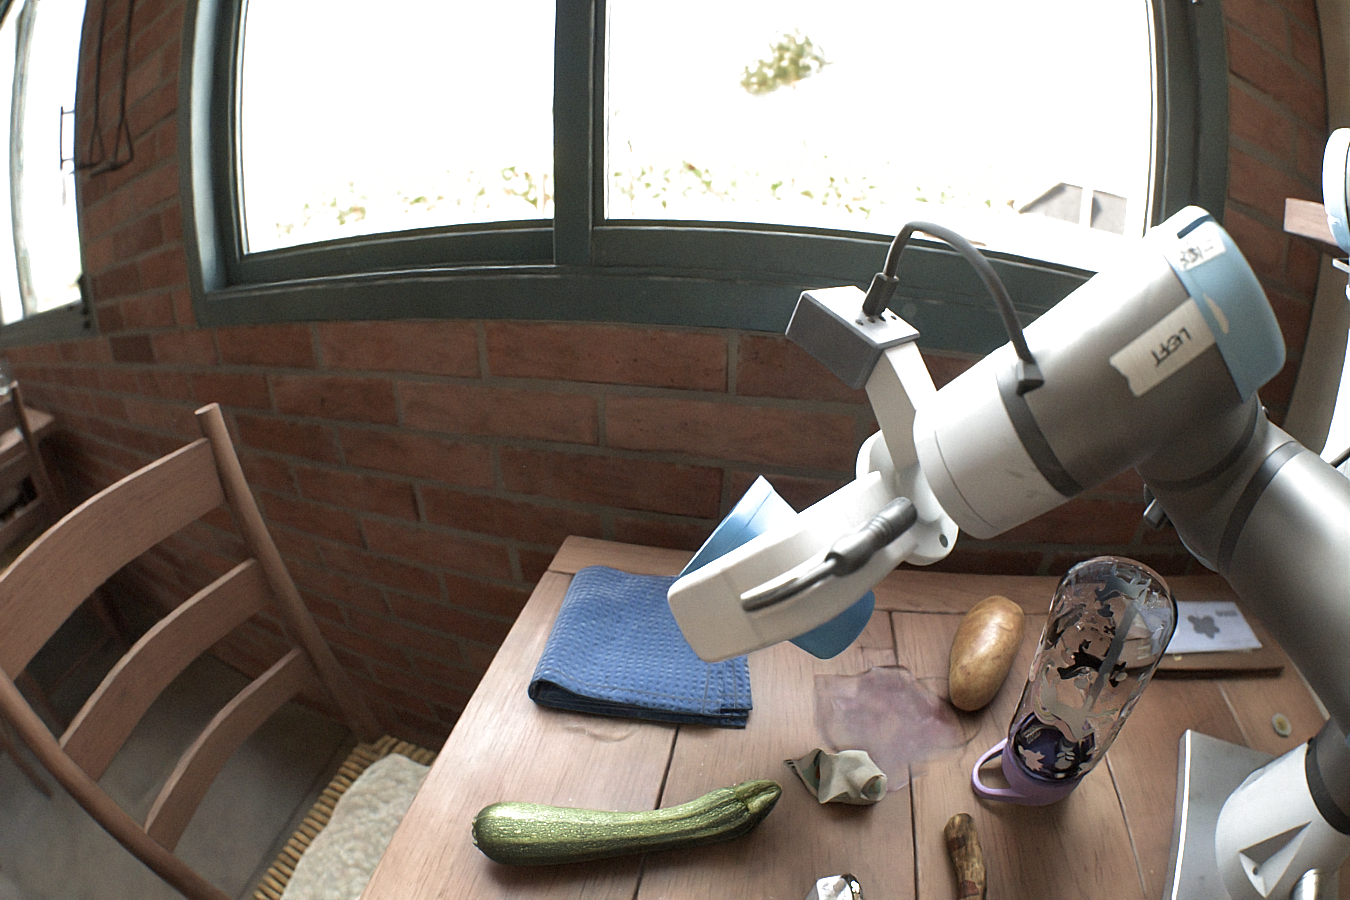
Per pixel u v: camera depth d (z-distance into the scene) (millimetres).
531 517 619
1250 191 303
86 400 803
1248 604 117
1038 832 236
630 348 511
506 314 517
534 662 394
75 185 551
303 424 638
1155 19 274
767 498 305
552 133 444
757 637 182
